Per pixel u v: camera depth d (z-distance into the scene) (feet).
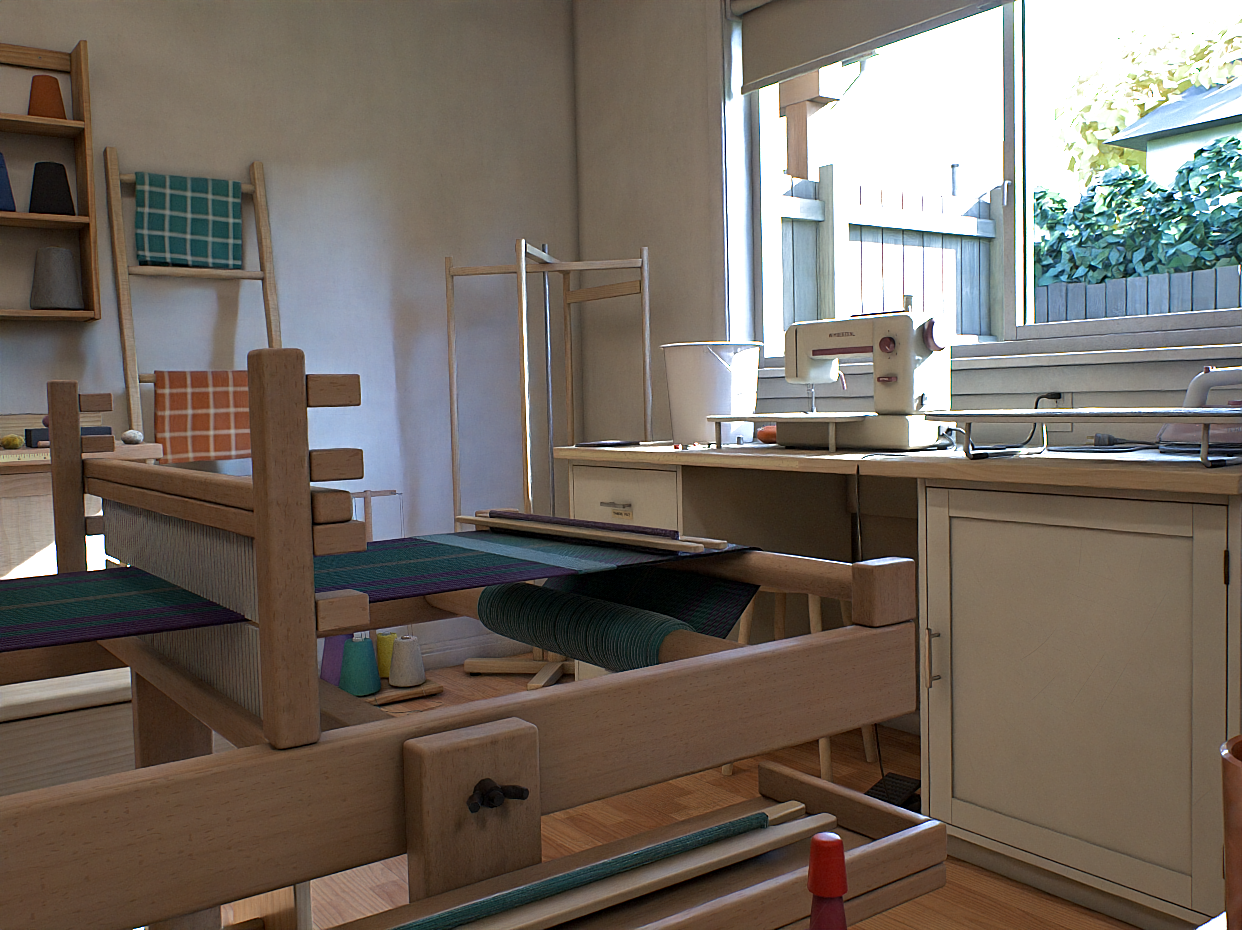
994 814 6.586
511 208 12.693
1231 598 5.416
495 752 1.682
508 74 12.619
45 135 9.901
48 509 8.291
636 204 12.300
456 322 12.336
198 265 10.541
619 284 11.737
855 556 9.996
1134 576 5.829
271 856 1.569
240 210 10.750
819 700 2.193
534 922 1.445
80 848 1.425
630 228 12.411
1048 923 6.106
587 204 13.054
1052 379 8.285
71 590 2.292
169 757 3.105
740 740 2.075
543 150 12.915
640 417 12.450
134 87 10.347
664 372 12.061
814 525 9.640
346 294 11.593
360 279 11.676
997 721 6.557
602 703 1.891
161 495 2.283
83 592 2.267
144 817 1.469
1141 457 6.577
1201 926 1.720
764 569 2.574
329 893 6.712
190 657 2.265
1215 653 5.493
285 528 1.566
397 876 6.928
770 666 2.114
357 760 1.639
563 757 1.848
